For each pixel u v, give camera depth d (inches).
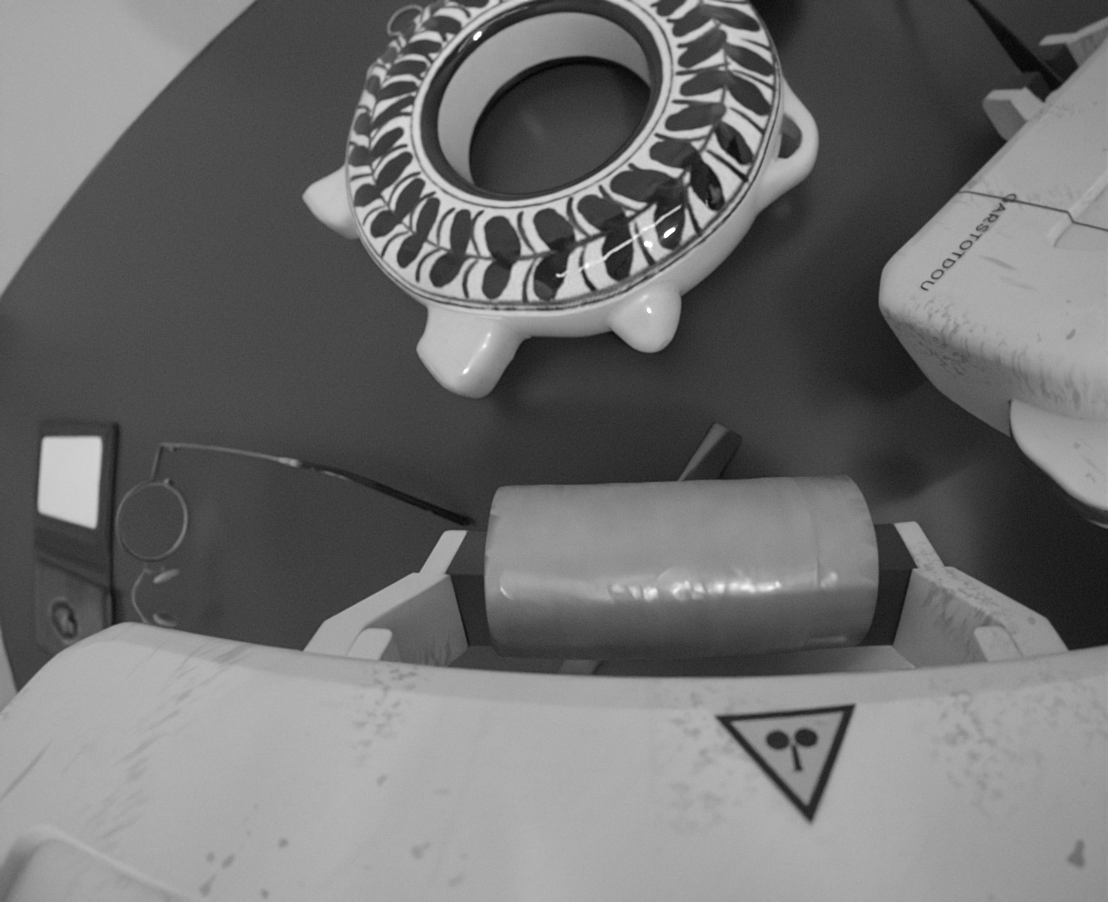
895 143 6.58
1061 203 3.34
